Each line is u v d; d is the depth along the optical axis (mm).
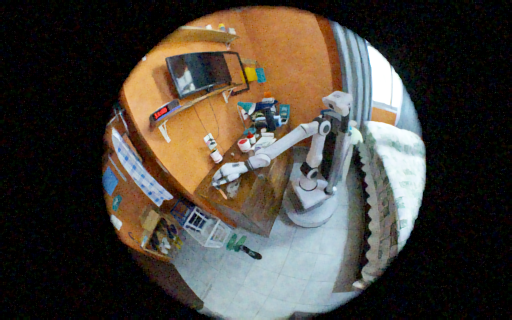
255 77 1139
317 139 631
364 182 1060
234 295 592
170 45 230
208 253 1048
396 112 701
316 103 1405
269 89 1516
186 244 1155
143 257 424
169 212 1247
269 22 601
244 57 964
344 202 1149
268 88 1509
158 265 553
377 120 1041
